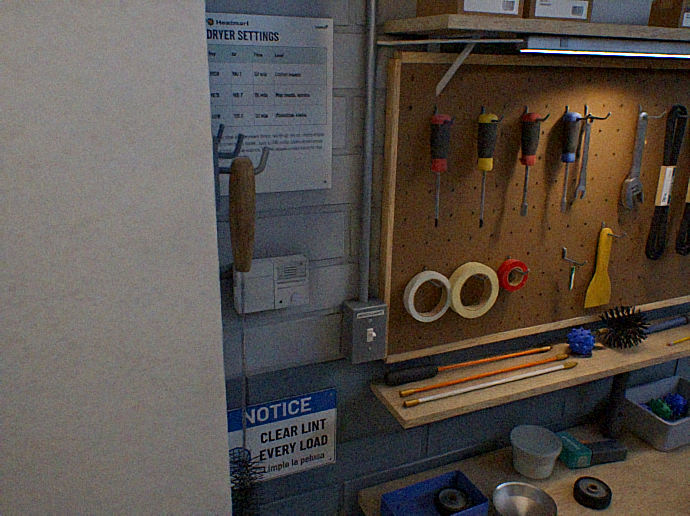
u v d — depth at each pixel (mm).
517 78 1075
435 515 1186
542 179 1173
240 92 903
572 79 1127
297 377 1111
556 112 1136
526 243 1208
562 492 1262
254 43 889
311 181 996
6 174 400
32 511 481
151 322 473
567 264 1275
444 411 1084
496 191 1135
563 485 1283
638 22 1184
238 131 920
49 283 433
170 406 503
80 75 400
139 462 507
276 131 945
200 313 488
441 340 1195
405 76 983
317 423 1158
